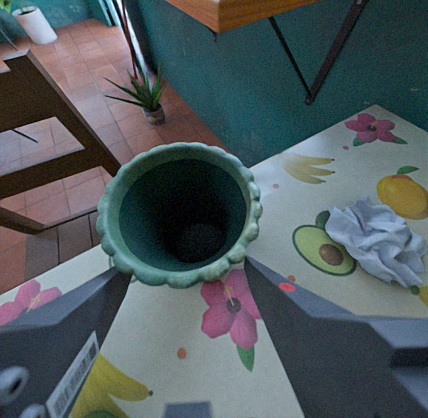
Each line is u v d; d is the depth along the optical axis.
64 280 0.245
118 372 0.196
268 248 0.247
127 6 1.643
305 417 0.065
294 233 0.254
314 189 0.285
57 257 0.555
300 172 0.302
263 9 0.199
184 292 0.228
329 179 0.292
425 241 0.238
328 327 0.055
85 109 1.627
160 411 0.179
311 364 0.062
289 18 0.489
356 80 0.428
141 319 0.217
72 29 2.538
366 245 0.228
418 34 0.317
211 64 0.928
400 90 0.372
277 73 0.610
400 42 0.340
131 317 0.219
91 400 0.186
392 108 0.397
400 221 0.228
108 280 0.084
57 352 0.058
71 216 0.622
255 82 0.720
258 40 0.610
